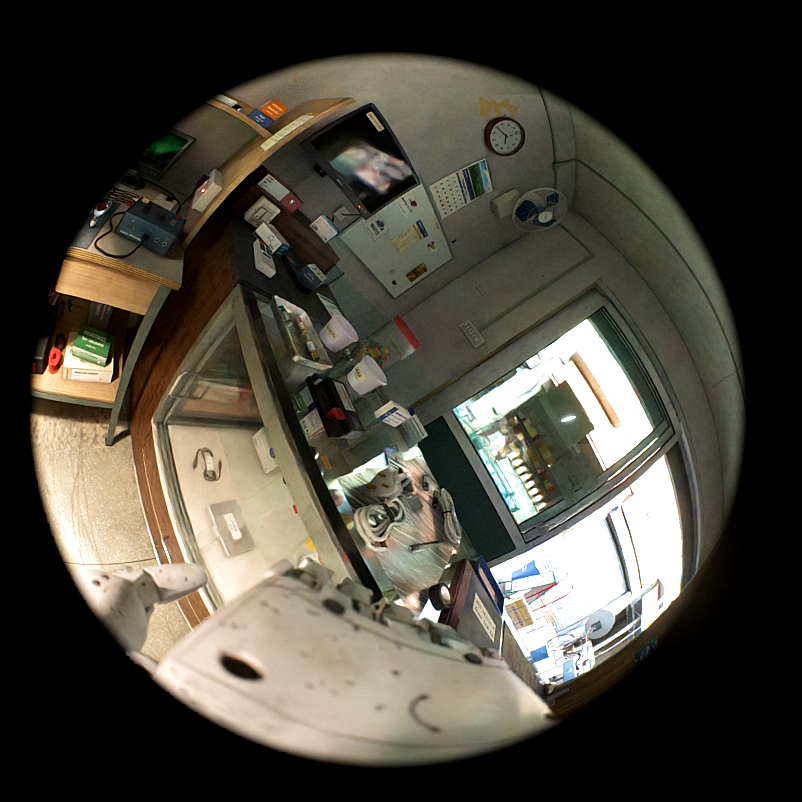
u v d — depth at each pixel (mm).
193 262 580
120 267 272
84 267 182
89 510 429
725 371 571
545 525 1507
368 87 417
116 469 635
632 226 964
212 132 350
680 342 1096
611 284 1384
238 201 534
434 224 1296
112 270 266
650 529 3831
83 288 218
